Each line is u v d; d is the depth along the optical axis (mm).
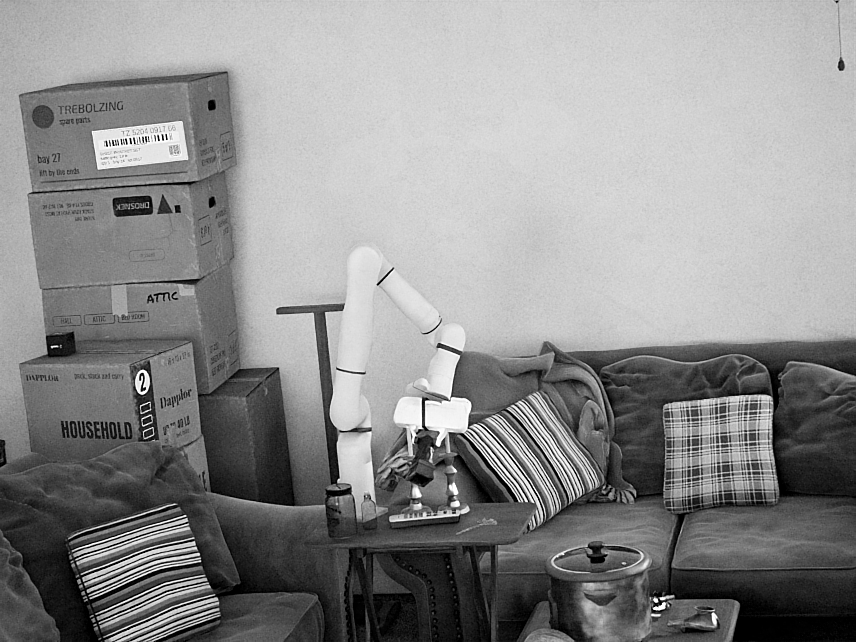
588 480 5991
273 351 6805
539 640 4872
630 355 6396
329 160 6634
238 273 6776
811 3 6217
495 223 6558
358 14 6518
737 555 5507
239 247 6758
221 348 6523
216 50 6641
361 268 5282
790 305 6411
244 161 6695
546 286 6564
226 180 6721
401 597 6832
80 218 6343
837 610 5407
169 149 6239
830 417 5909
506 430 5957
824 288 6378
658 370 6183
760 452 5903
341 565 5686
